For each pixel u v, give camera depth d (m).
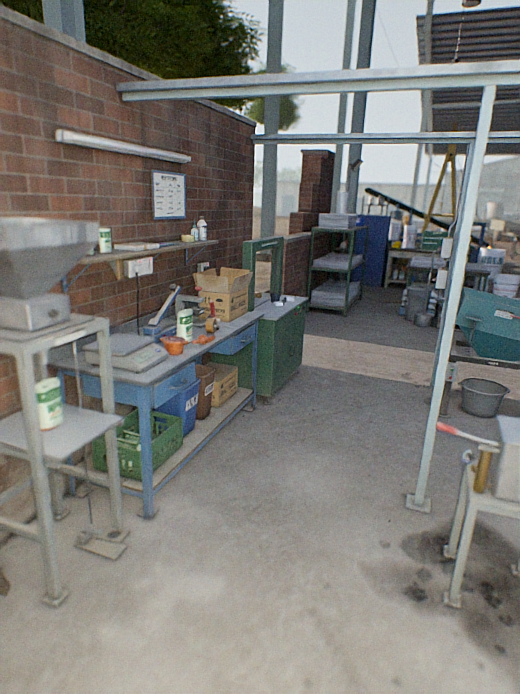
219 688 1.686
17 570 2.174
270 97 12.222
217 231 4.099
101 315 2.800
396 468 3.141
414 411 4.025
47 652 1.793
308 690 1.691
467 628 1.966
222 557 2.302
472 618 2.015
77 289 2.578
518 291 10.189
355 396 4.290
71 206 2.447
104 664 1.755
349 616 2.001
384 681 1.733
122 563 2.240
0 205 2.054
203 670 1.748
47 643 1.828
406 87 2.163
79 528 2.462
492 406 3.909
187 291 3.750
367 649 1.855
